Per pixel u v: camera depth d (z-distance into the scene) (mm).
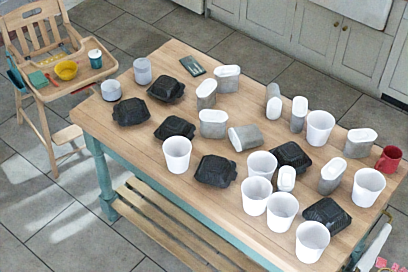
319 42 3865
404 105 3745
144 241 3039
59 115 3736
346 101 3842
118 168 3407
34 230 3087
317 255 1888
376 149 2318
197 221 3133
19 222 3124
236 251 2762
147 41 4319
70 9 4629
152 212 2927
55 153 3492
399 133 3626
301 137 2365
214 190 2162
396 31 3381
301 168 2195
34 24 4476
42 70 2908
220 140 2351
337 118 3723
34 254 2981
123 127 2404
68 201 3228
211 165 2149
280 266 1982
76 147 3528
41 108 3039
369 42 3576
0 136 3595
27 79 2832
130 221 2900
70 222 3126
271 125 2415
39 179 3344
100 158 2691
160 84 2483
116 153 2519
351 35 3641
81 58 2980
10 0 4315
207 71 2672
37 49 3222
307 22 3831
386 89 3688
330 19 3680
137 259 2959
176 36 4367
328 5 3551
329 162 2106
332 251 1971
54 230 3088
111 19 4527
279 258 1953
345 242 1998
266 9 4021
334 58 3848
